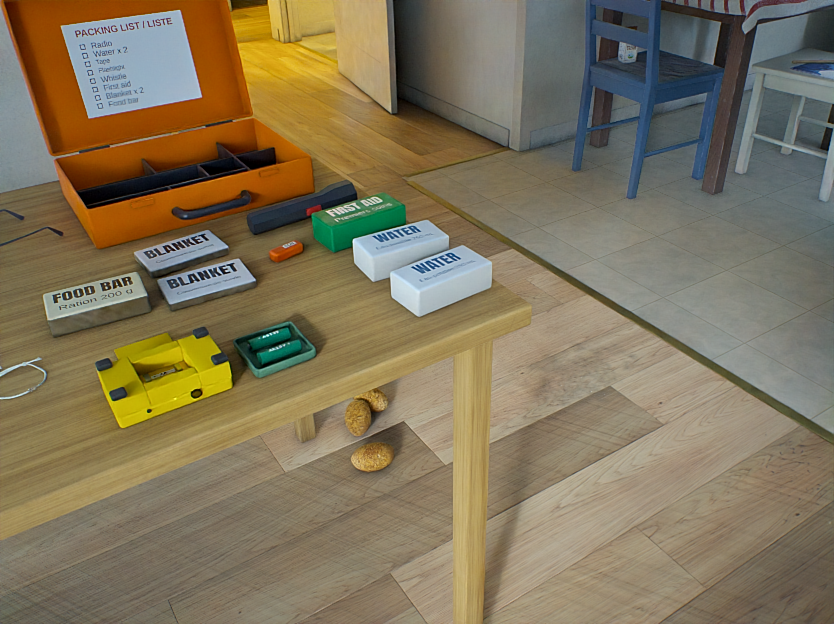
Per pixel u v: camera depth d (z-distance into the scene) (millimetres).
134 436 763
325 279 1020
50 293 950
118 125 1316
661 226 2807
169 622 1446
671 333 2221
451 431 1884
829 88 2795
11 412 799
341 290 994
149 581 1526
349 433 1886
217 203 1174
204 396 807
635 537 1593
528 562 1545
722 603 1454
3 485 709
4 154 2321
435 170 3311
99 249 1108
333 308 958
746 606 1448
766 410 1924
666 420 1900
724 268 2535
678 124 3740
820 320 2261
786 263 2554
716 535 1592
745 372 2057
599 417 1916
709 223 2819
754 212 2889
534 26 3204
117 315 938
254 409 794
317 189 1274
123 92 1308
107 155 1286
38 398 818
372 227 1099
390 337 900
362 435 1879
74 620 1454
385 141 3630
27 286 1022
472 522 1176
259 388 824
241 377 841
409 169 3327
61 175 1204
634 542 1582
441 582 1509
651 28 2662
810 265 2539
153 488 1743
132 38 1296
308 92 4332
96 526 1651
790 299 2363
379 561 1555
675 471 1751
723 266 2546
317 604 1472
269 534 1621
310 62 4888
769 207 2923
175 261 1045
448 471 1767
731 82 2796
